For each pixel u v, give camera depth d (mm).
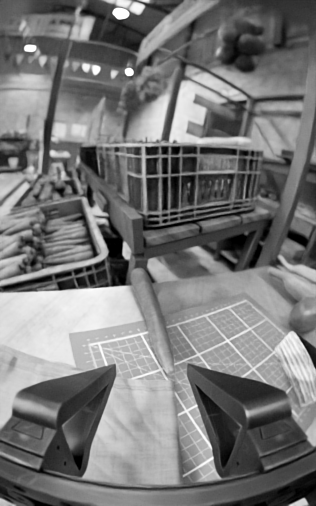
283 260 364
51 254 541
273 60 1616
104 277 421
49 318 206
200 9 570
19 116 4955
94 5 3087
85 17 2122
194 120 3322
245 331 240
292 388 154
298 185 414
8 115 4758
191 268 1958
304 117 357
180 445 105
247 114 2177
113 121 6404
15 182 4193
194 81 1756
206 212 447
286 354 187
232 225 456
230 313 272
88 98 5637
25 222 520
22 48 3767
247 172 426
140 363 177
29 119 5164
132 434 108
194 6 600
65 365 155
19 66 4093
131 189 397
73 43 4397
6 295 216
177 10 744
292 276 324
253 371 179
